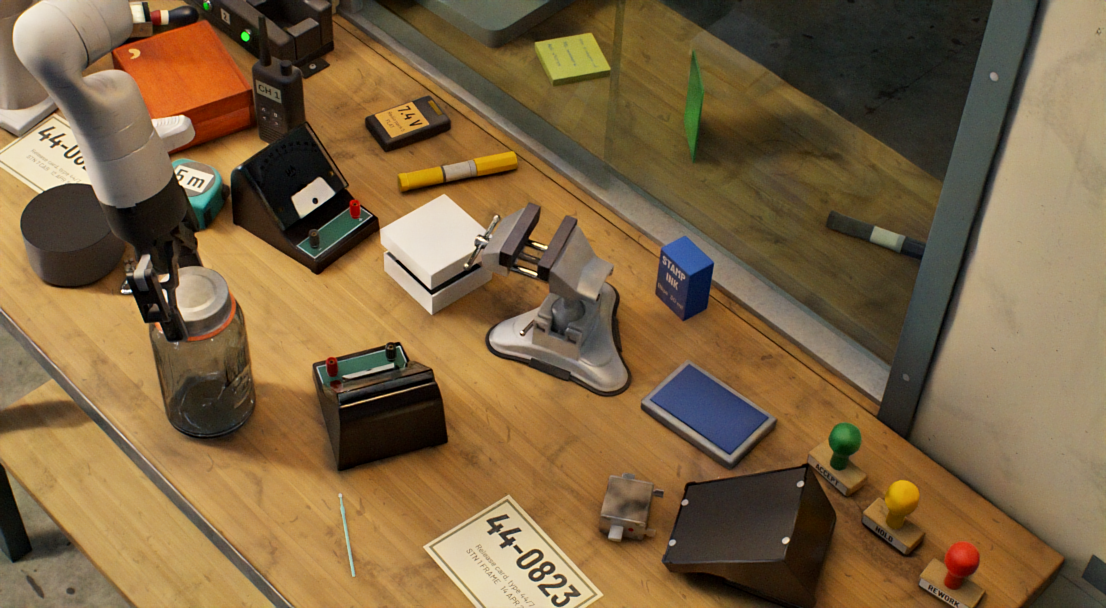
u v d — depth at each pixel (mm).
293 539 1660
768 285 1900
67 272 1855
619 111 2105
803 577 1575
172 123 1586
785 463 1743
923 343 1676
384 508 1689
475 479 1717
